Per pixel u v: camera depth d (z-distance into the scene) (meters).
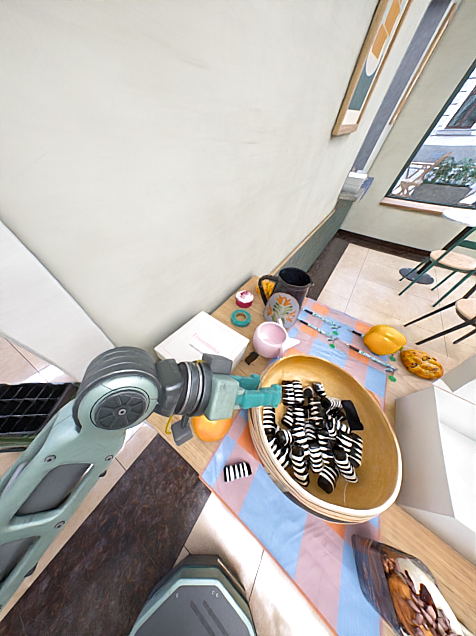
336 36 0.508
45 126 0.181
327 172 1.022
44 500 0.163
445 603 0.226
